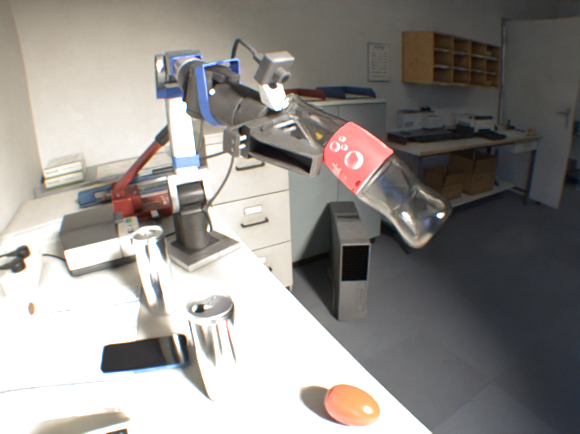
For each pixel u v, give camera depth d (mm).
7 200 1087
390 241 2797
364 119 2273
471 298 2051
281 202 1953
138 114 1975
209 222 822
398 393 1453
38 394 414
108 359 492
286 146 357
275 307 643
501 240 2722
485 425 1214
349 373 491
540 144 3293
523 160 3553
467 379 1472
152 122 2035
